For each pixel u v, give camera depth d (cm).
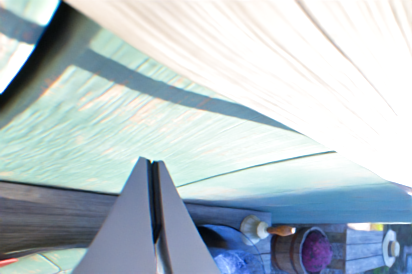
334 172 26.0
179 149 16.5
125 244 5.5
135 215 6.2
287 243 179.0
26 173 25.2
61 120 12.1
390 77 5.7
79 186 30.9
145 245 5.9
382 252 271.6
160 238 7.1
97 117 11.3
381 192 38.2
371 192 38.5
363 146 11.3
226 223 61.2
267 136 15.7
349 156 12.9
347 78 5.8
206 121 12.4
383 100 7.0
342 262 215.3
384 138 10.2
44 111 11.5
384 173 16.4
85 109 10.7
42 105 10.9
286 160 21.7
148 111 10.6
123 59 7.4
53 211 32.0
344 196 43.3
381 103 7.2
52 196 32.0
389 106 7.3
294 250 174.2
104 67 7.9
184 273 6.4
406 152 11.9
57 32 7.7
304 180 30.1
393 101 7.0
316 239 180.3
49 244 31.8
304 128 9.3
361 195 41.8
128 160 18.3
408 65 5.1
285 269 187.5
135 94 9.2
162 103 9.9
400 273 494.5
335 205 57.2
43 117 12.1
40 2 6.3
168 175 8.1
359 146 11.3
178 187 32.3
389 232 282.2
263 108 7.4
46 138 14.8
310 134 9.9
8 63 8.6
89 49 7.3
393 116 8.1
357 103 7.2
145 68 7.7
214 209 57.7
